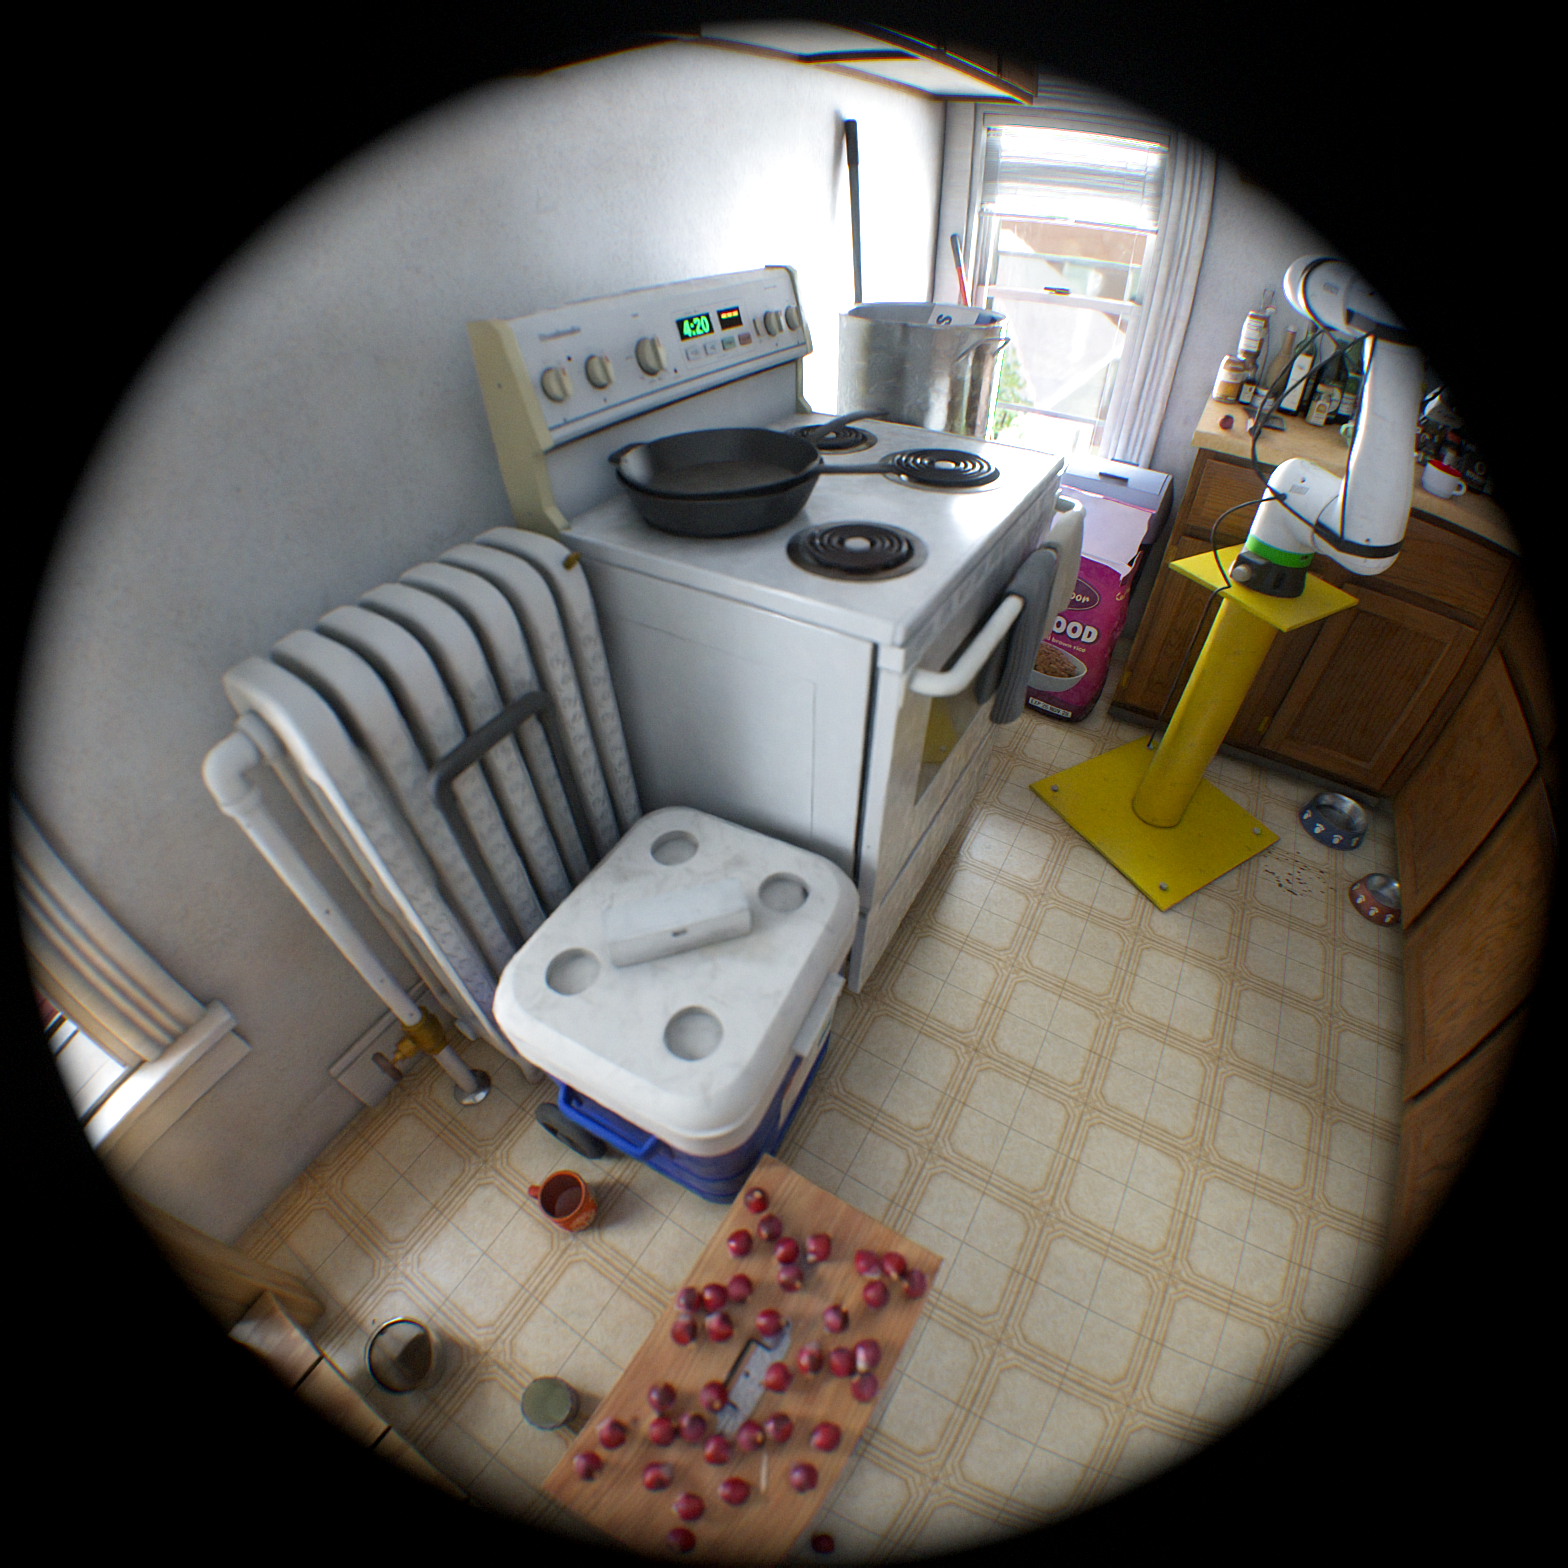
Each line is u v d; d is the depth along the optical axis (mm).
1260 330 1591
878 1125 1263
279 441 755
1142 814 1798
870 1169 1205
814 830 1095
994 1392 942
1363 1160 1148
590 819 1181
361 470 863
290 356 721
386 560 948
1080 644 1926
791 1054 904
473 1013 1215
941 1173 1196
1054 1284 1053
